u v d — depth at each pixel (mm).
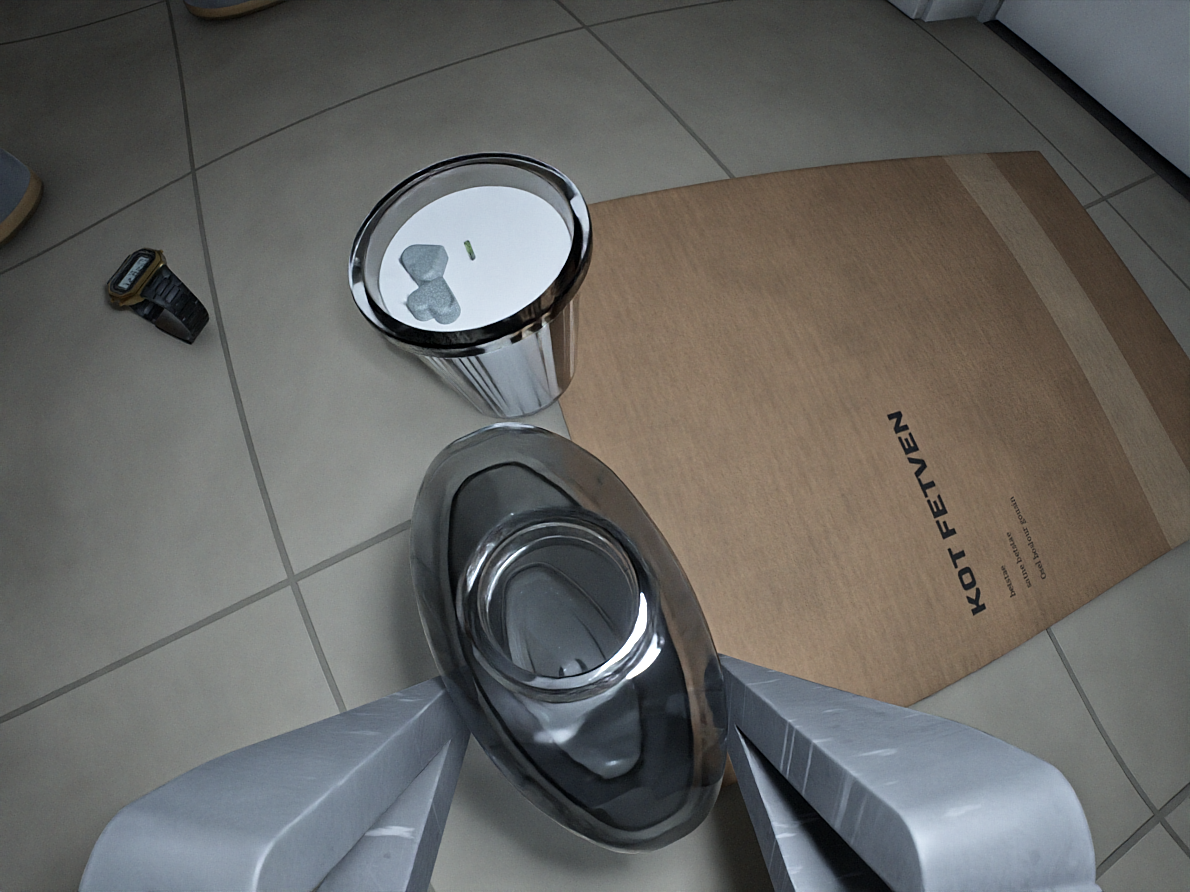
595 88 396
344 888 79
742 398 303
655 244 337
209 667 251
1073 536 278
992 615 263
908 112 405
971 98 421
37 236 351
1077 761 238
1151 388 315
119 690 243
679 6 446
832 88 409
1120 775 234
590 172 363
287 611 263
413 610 266
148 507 279
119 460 288
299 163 368
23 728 233
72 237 349
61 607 256
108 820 220
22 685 240
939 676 253
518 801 237
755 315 321
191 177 367
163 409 299
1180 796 231
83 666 246
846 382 308
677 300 323
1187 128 386
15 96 413
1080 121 425
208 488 284
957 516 282
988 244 351
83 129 395
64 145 388
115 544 270
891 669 254
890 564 273
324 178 361
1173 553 278
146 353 313
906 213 356
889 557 274
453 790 106
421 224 240
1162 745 239
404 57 412
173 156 376
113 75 422
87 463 286
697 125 383
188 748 236
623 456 290
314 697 249
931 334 321
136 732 237
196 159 374
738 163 370
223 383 306
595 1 445
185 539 273
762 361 311
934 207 360
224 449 292
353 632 261
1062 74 450
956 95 421
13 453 287
